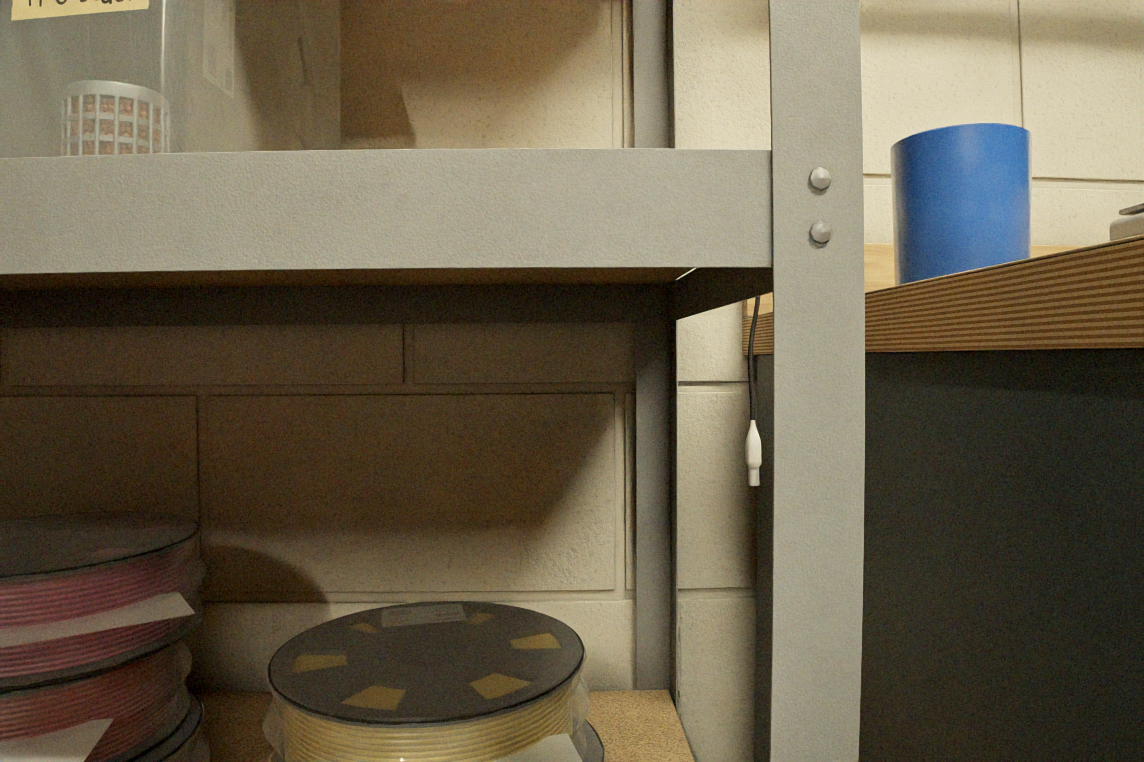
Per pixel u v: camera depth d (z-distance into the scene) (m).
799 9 0.276
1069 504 0.276
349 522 0.722
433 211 0.276
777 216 0.277
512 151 0.276
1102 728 0.255
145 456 0.716
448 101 0.717
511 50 0.717
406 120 0.716
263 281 0.654
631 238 0.278
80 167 0.273
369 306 0.705
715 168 0.278
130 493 0.716
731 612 0.730
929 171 0.434
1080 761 0.266
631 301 0.710
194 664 0.720
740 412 0.727
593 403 0.725
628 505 0.726
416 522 0.723
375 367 0.719
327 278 0.636
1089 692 0.263
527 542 0.725
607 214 0.277
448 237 0.276
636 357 0.713
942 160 0.429
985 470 0.334
